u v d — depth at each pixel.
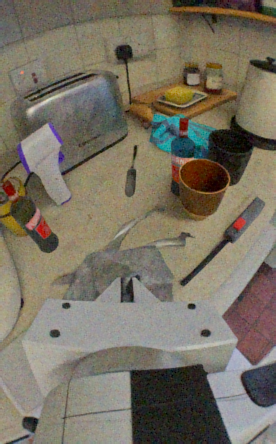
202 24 0.580
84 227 0.387
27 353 0.092
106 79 0.398
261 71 0.333
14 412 0.190
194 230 0.356
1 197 0.372
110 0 0.392
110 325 0.114
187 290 0.296
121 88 0.657
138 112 0.577
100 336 0.103
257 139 0.470
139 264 0.315
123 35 0.512
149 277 0.307
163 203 0.399
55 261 0.350
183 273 0.313
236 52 0.581
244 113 0.457
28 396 0.199
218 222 0.359
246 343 0.918
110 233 0.373
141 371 0.064
